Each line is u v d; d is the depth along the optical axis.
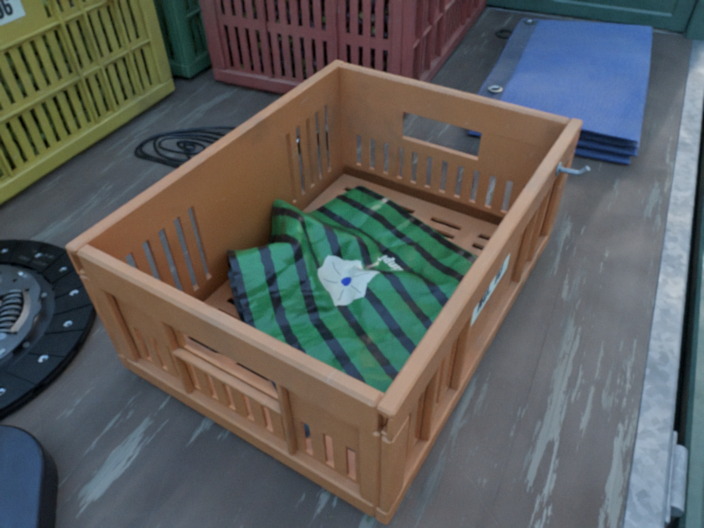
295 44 0.918
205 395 0.515
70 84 0.811
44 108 0.811
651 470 0.487
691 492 0.493
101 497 0.482
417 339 0.573
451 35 1.081
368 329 0.583
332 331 0.577
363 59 0.886
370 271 0.625
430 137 0.885
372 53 0.897
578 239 0.705
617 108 0.840
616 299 0.631
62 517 0.470
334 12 0.847
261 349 0.380
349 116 0.727
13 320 0.600
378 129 0.715
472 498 0.474
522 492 0.477
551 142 0.601
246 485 0.486
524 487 0.480
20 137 0.774
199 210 0.565
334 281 0.626
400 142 0.709
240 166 0.596
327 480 0.457
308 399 0.387
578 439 0.510
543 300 0.633
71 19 0.789
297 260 0.591
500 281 0.549
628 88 0.870
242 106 0.971
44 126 0.801
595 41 0.992
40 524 0.440
